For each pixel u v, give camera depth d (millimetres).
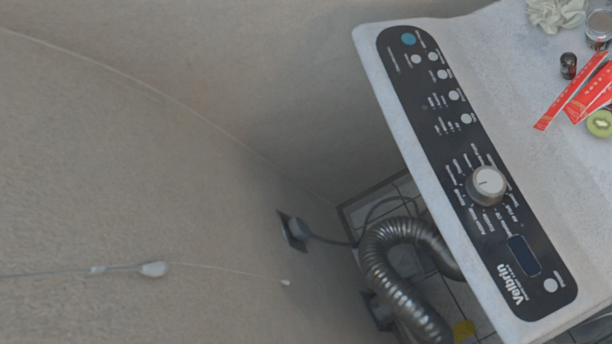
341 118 1389
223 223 900
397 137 847
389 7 1149
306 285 1150
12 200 572
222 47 908
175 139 870
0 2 665
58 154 638
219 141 1057
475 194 817
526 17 1132
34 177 601
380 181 1859
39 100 662
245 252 930
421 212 1751
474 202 823
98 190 654
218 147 1037
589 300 812
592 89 1005
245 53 963
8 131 611
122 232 651
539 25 1124
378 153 1680
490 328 1726
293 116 1242
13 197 574
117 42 767
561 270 823
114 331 581
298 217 1358
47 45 725
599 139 1015
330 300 1250
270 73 1063
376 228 1582
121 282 615
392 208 1902
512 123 993
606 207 957
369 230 1578
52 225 586
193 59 882
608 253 904
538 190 918
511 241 812
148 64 830
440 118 897
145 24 766
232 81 999
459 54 1033
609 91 1006
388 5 1142
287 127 1261
